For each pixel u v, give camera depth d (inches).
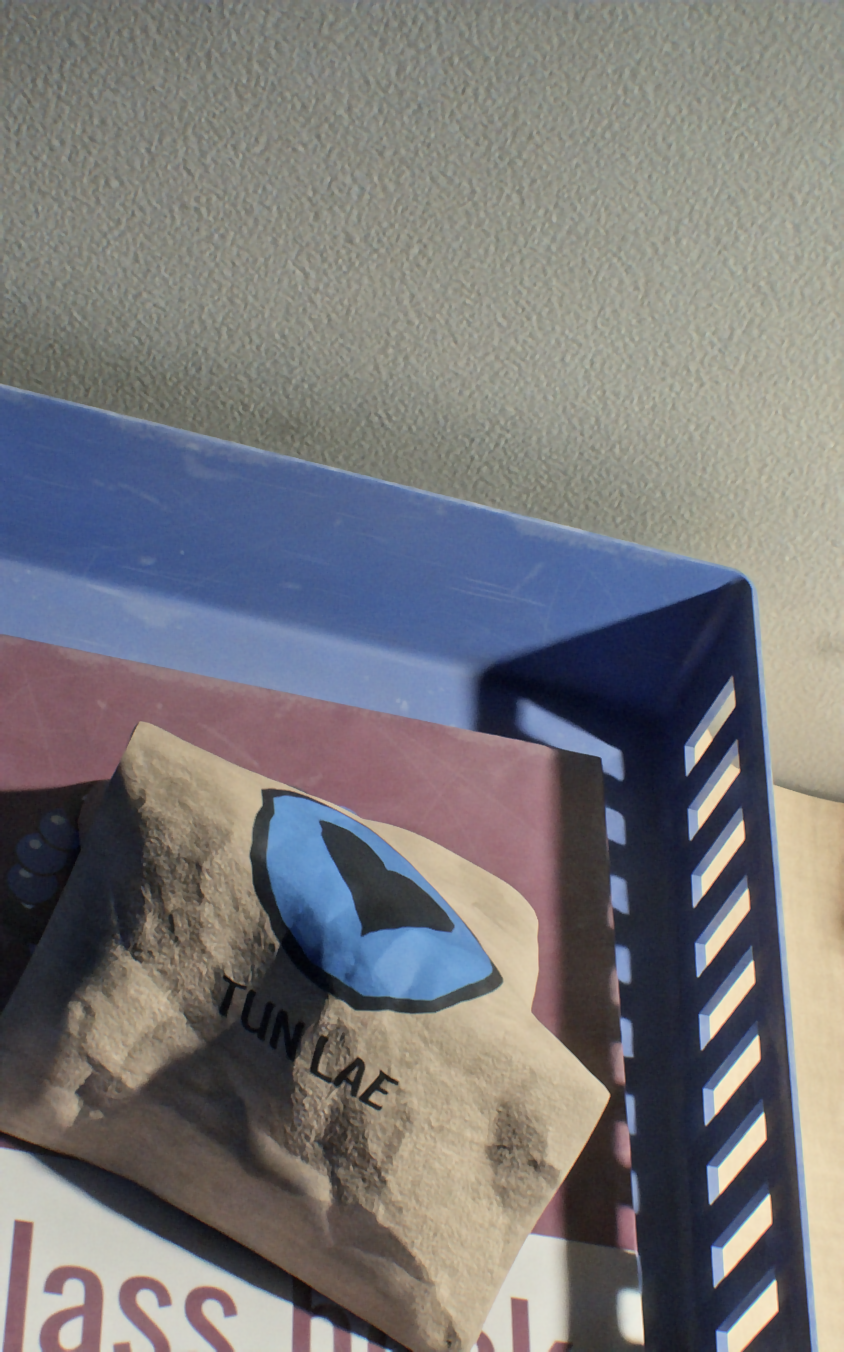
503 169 30.27
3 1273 26.19
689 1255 29.48
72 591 32.80
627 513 33.90
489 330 31.89
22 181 30.51
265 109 29.77
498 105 29.68
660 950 32.13
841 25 28.88
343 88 29.56
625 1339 27.84
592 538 32.55
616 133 29.90
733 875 31.05
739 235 30.85
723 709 36.38
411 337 31.98
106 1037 26.50
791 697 36.19
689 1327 28.97
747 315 31.66
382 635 33.60
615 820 33.19
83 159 30.28
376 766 31.58
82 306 31.75
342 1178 26.19
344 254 31.14
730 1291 28.35
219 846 26.38
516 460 33.31
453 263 31.20
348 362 32.27
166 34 29.12
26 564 32.78
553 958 30.63
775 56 29.17
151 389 32.62
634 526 34.05
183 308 31.74
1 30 29.12
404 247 31.06
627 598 33.17
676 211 30.63
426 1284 26.50
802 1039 35.23
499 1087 26.12
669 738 34.08
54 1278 26.32
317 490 32.04
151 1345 26.19
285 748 31.33
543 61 29.27
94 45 29.23
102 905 26.57
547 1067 26.26
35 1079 26.71
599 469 33.39
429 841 30.59
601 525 34.05
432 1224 26.29
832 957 36.33
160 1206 27.16
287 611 33.34
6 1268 26.23
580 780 32.42
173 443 31.57
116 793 26.59
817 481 33.46
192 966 26.37
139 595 33.05
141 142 30.10
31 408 31.24
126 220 30.86
